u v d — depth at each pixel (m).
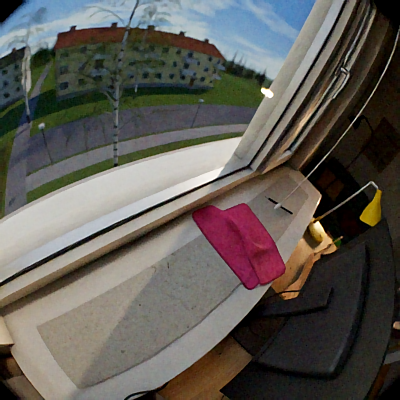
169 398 0.216
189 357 0.243
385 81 0.716
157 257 0.363
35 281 0.190
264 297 0.481
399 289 0.352
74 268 0.267
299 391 0.093
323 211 1.666
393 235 1.367
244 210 0.526
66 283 0.252
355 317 0.137
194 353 0.251
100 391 0.126
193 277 0.356
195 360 0.240
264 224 0.521
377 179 1.479
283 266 0.445
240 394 0.159
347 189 1.737
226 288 0.361
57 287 0.237
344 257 0.307
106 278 0.295
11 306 0.144
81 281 0.270
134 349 0.222
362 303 0.156
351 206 1.743
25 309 0.165
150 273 0.333
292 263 0.614
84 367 0.153
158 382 0.187
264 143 0.520
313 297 0.272
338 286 0.243
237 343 0.375
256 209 0.551
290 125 0.460
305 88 0.336
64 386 0.091
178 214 0.429
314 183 1.845
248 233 0.476
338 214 1.568
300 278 0.556
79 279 0.270
